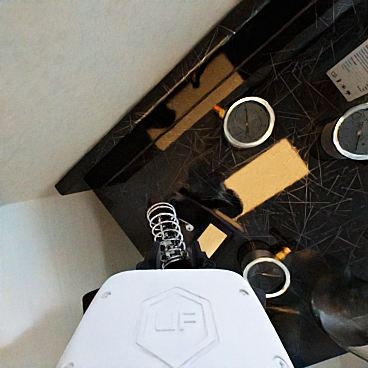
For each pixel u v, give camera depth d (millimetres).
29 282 222
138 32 123
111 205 313
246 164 258
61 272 269
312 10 214
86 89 136
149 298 90
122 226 315
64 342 267
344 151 205
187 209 267
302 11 215
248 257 267
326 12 212
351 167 233
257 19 167
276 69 231
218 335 70
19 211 216
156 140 276
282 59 228
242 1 157
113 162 244
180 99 209
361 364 388
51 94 121
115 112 185
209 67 187
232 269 288
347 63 192
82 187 249
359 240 245
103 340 68
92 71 126
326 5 211
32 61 97
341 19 210
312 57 222
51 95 122
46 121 138
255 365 60
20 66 96
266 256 247
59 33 94
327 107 227
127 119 195
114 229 419
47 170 196
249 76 239
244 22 160
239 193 266
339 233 249
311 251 260
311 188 246
